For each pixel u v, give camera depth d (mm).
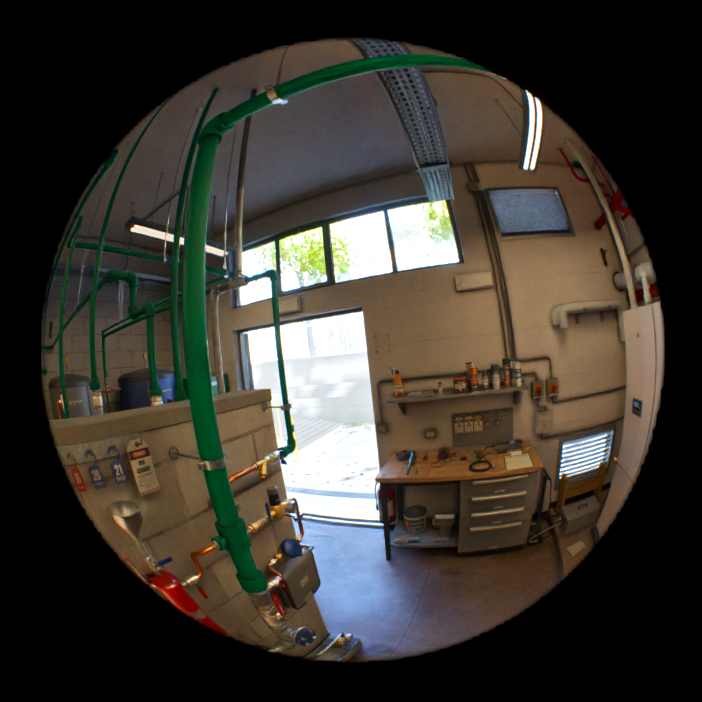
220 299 3514
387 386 2812
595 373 2095
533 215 2330
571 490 2032
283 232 3237
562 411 2229
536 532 2002
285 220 3175
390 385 2802
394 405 2791
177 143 1561
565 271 2189
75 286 2121
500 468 1956
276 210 3220
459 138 2029
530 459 1945
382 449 2836
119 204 1999
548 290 2267
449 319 2604
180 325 3812
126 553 408
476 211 2472
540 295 2298
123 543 426
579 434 2143
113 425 550
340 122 1828
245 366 3562
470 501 2007
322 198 3014
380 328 2825
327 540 2705
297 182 2691
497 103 1388
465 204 2505
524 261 2338
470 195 2481
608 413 2016
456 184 2521
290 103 1508
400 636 1144
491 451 2356
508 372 2250
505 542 1877
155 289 3459
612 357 2011
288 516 1203
